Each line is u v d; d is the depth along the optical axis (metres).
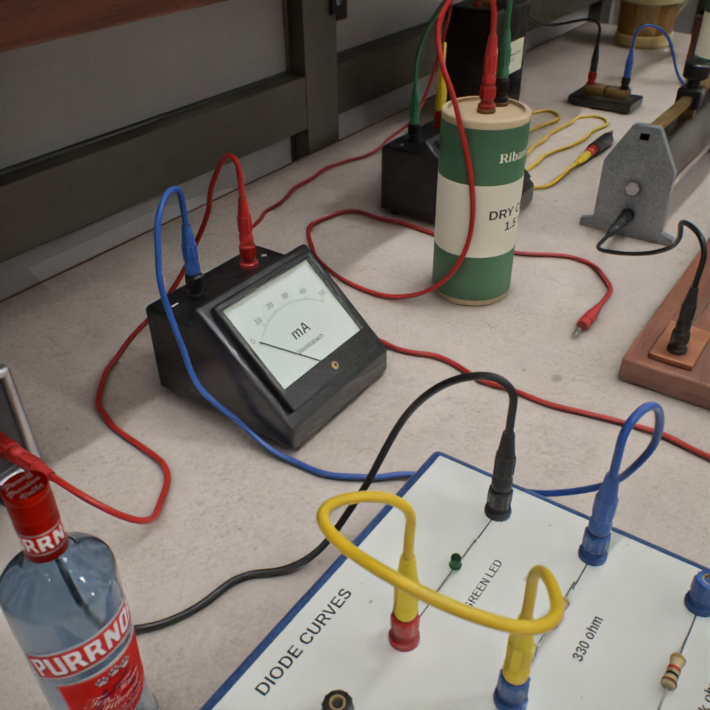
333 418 0.510
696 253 0.704
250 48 0.823
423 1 1.071
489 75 0.547
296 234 0.741
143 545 0.421
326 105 0.925
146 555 0.415
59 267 0.713
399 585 0.204
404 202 0.757
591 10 1.597
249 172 0.888
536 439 0.492
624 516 0.436
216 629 0.376
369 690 0.295
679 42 1.385
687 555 0.413
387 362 0.563
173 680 0.354
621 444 0.307
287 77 0.872
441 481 0.389
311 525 0.432
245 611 0.385
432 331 0.597
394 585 0.205
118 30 0.681
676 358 0.523
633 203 0.713
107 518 0.437
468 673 0.301
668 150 0.674
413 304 0.631
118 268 0.685
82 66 0.663
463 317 0.614
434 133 0.766
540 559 0.347
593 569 0.342
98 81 0.681
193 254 0.481
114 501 0.448
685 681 0.297
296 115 0.885
